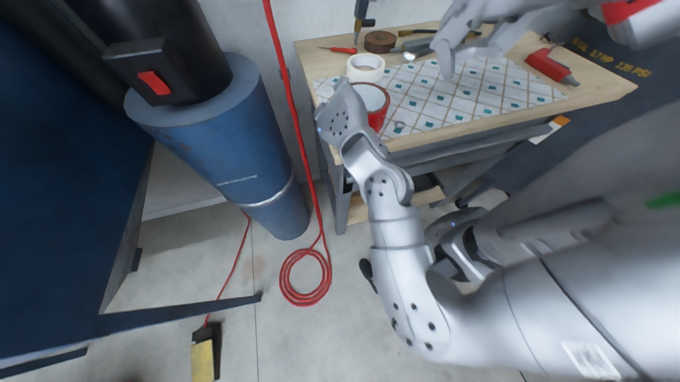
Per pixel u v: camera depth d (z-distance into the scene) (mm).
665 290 85
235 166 461
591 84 451
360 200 1005
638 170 132
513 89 446
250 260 1099
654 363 87
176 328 939
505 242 245
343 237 1158
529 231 214
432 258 181
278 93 742
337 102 269
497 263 343
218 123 355
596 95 430
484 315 136
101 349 902
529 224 213
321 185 1356
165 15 262
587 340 99
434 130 381
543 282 117
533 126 588
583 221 168
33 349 240
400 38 596
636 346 89
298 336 913
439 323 156
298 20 564
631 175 135
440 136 400
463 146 551
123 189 405
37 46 319
